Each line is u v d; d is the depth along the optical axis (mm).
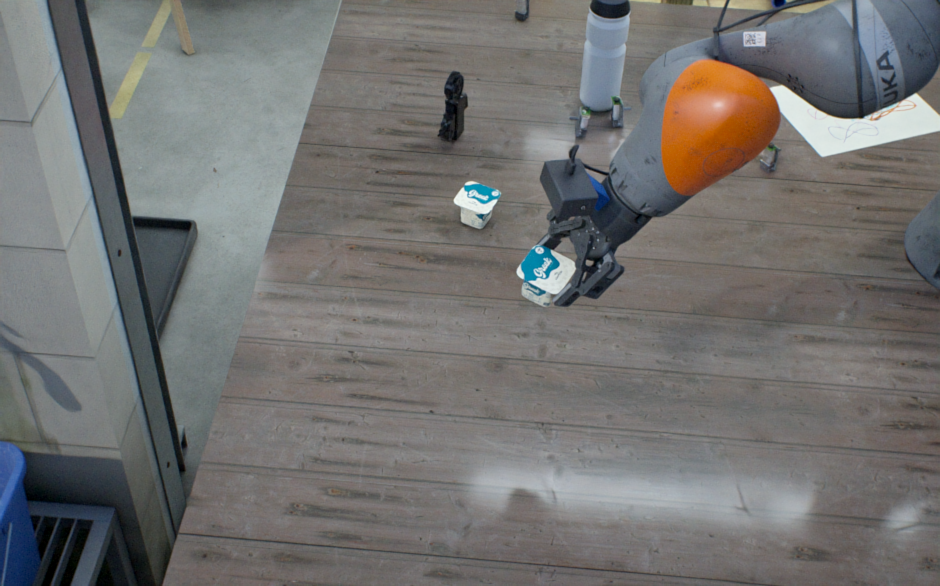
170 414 2465
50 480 2139
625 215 1466
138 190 3252
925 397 1782
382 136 2193
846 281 1955
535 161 2154
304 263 1947
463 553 1566
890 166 2175
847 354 1840
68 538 2113
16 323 1866
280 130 3460
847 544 1594
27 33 1568
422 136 2196
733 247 2006
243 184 3283
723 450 1700
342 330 1844
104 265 1925
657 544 1585
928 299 1931
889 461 1695
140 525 2219
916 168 2173
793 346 1848
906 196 2115
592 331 1858
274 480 1640
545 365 1805
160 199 3228
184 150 3381
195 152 3376
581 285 1516
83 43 1754
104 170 1881
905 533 1609
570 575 1547
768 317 1891
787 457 1694
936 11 1357
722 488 1653
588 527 1601
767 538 1597
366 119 2228
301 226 2011
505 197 2080
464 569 1549
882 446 1714
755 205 2085
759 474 1672
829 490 1656
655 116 1400
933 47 1360
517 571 1549
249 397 1743
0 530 1817
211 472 1646
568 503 1627
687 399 1765
